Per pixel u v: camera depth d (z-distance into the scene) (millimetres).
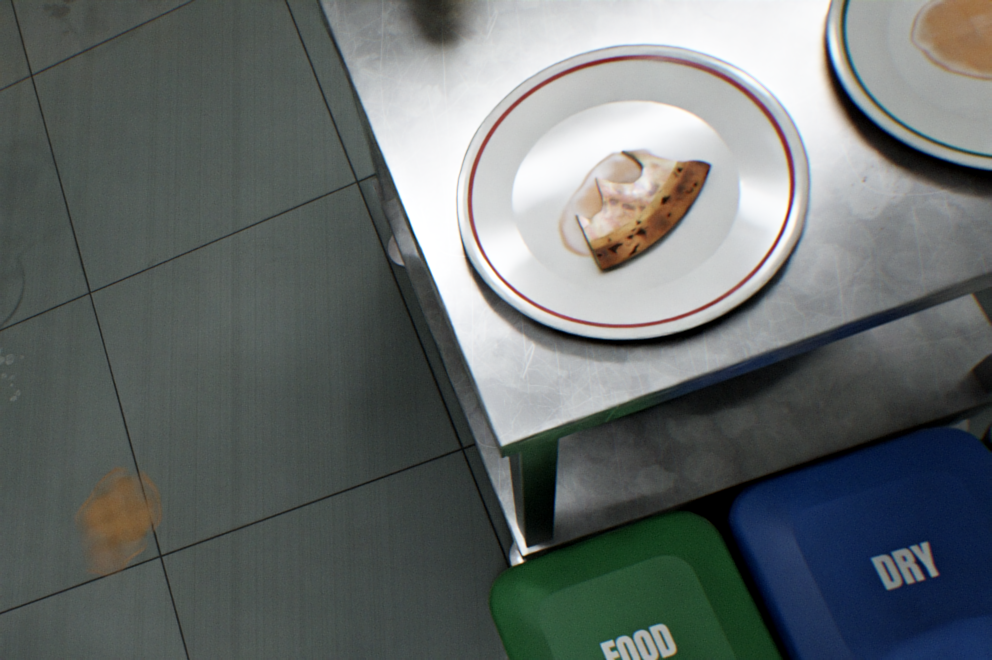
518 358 884
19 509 1974
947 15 851
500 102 932
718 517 1608
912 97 840
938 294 807
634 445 1462
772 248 829
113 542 1898
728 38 907
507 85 957
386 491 1774
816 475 1137
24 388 2044
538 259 897
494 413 877
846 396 1399
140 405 1959
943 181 822
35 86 2248
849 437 1384
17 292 2113
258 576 1800
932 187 823
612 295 868
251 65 2095
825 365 1417
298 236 1958
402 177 963
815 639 1092
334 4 1037
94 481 1943
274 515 1823
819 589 1099
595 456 1474
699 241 861
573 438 1490
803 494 1132
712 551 1146
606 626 1151
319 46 2060
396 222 1665
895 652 1063
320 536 1787
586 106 922
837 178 847
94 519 1919
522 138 928
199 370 1942
